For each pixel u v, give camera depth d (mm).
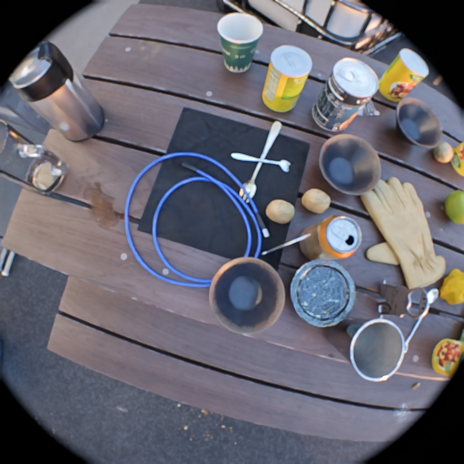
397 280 433
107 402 1030
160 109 482
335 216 342
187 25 523
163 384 661
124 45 511
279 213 403
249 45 422
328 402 658
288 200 453
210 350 680
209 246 436
